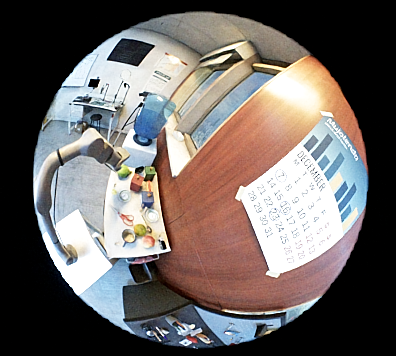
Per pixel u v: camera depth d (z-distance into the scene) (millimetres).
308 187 147
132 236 414
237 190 316
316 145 124
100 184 939
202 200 426
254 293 145
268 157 250
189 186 507
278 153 225
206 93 726
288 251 143
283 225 181
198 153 497
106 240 286
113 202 445
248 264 219
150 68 844
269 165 246
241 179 311
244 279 203
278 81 179
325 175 103
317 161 125
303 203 152
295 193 175
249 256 228
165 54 656
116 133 1615
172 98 1384
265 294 114
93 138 124
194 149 933
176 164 680
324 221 85
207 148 454
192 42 436
